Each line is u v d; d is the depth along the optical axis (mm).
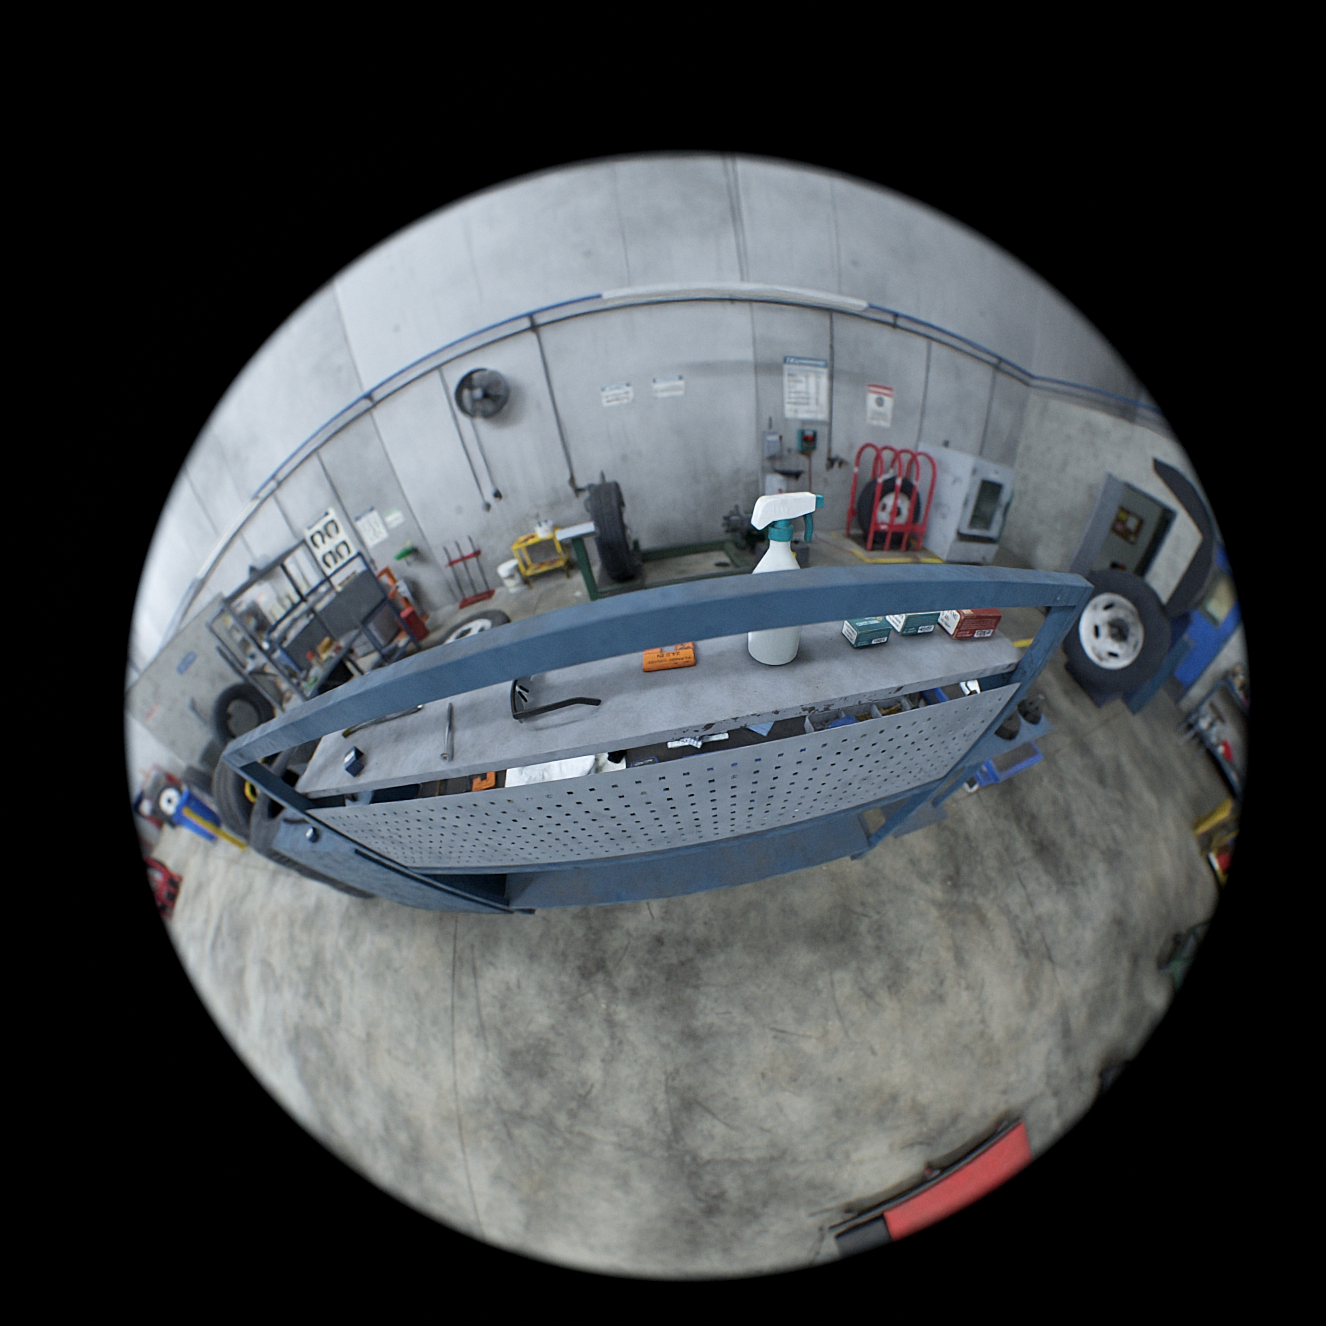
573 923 1361
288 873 1428
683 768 478
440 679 272
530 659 278
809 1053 873
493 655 266
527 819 545
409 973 1115
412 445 2313
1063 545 2756
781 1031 961
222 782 938
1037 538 3216
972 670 467
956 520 2969
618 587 3064
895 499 3122
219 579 1876
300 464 1707
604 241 1092
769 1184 460
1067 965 707
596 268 1348
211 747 1801
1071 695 1791
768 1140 622
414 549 3289
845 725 463
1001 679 538
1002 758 1300
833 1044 880
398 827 531
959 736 586
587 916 1383
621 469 3272
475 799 471
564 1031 1009
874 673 486
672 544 3773
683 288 1257
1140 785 1087
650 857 769
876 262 1157
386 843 600
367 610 2463
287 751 1180
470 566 3765
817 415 2899
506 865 756
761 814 674
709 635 291
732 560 3503
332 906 1312
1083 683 1773
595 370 2301
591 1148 615
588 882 1297
